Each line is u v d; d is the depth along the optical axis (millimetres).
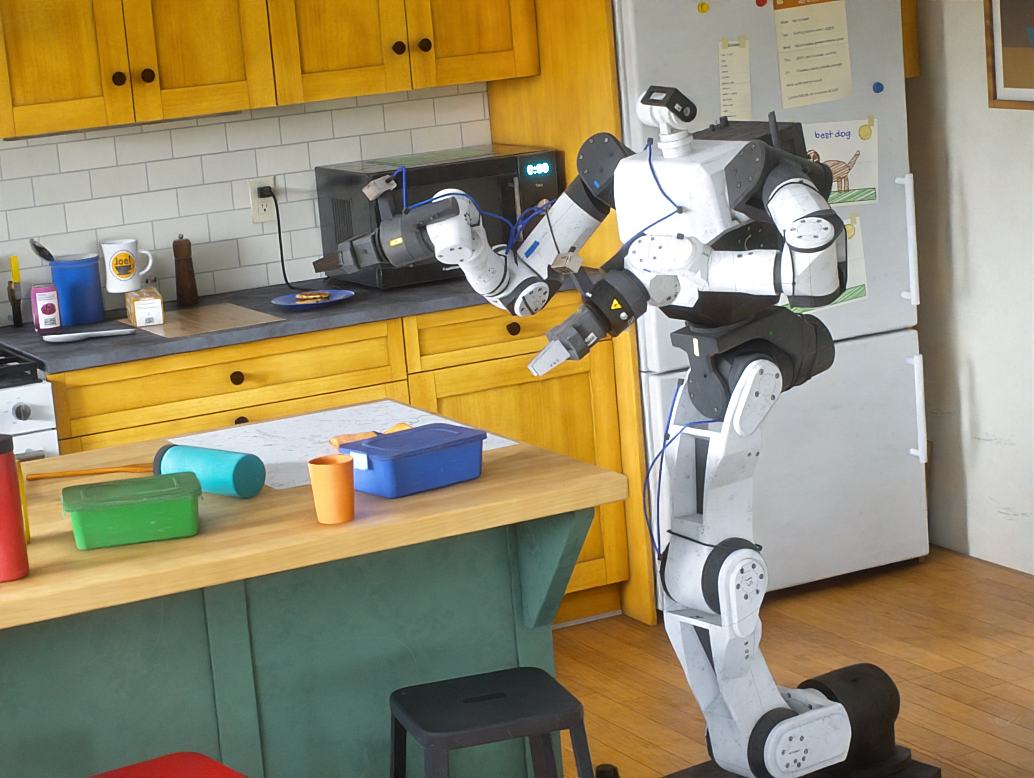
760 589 4427
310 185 6520
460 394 6134
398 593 4169
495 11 6348
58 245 6233
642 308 3980
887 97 6394
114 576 3645
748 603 4414
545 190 6354
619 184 4368
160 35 5953
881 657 5945
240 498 4080
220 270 6438
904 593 6461
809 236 3905
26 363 5608
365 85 6203
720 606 4403
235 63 6048
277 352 5889
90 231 6265
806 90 6276
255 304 6200
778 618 6336
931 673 5793
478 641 4252
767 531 6403
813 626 6242
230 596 4023
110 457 4496
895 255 6471
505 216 6311
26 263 6201
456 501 3930
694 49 6113
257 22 6051
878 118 6389
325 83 6154
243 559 3718
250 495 4074
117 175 6278
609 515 6367
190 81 6002
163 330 5905
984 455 6637
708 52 6132
